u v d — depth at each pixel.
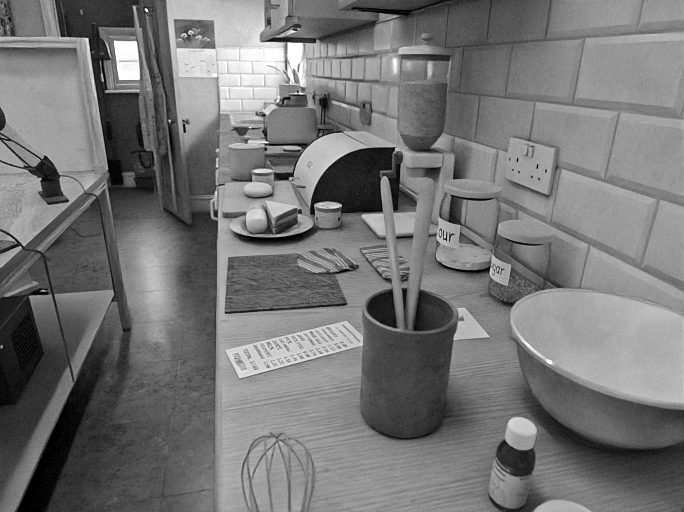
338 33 2.323
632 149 0.674
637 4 0.647
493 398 0.591
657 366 0.569
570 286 0.824
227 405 0.568
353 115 2.132
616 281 0.721
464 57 1.126
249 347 0.686
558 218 0.842
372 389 0.516
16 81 1.960
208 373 2.123
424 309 0.557
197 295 2.847
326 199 1.313
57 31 3.928
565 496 0.452
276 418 0.549
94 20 4.700
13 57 1.925
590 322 0.616
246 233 1.103
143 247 3.579
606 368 0.602
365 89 1.926
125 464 1.619
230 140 2.645
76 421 1.808
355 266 0.971
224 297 0.836
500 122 0.999
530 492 0.457
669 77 0.607
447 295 0.863
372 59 1.810
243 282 0.887
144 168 5.200
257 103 4.233
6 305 1.648
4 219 1.451
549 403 0.490
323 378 0.623
